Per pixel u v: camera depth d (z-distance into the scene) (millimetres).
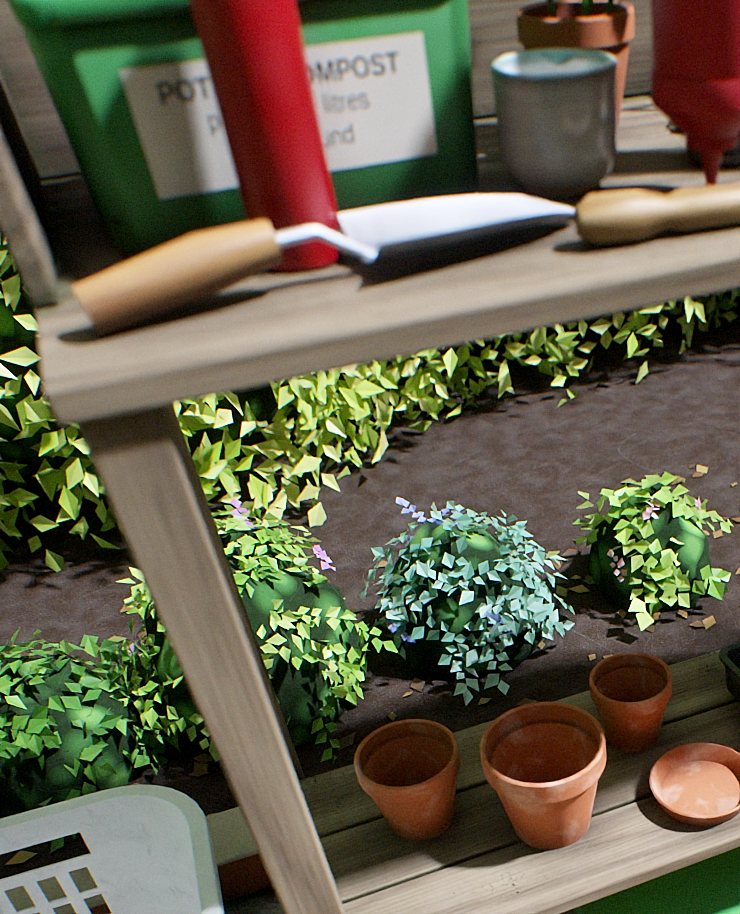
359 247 608
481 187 740
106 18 561
